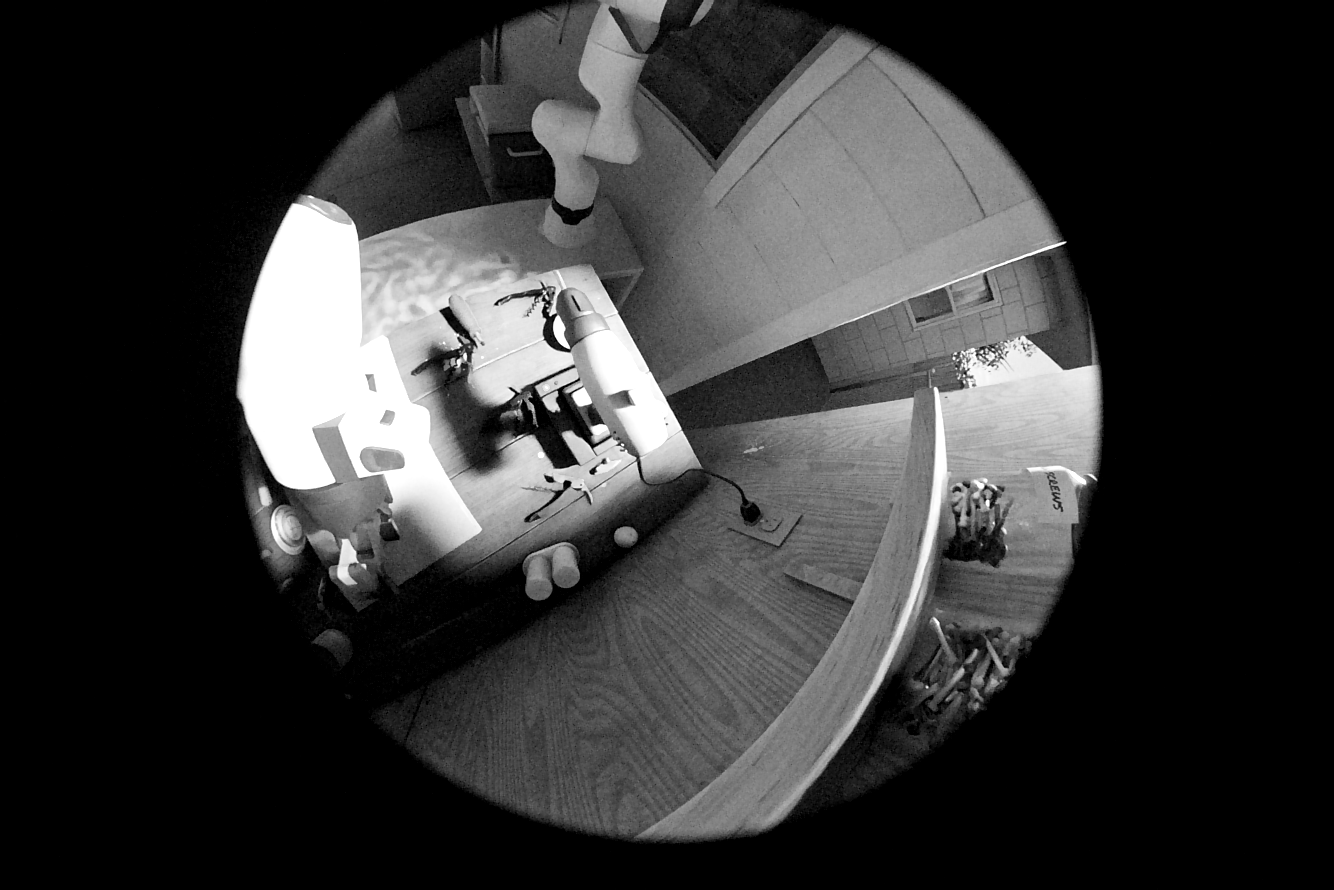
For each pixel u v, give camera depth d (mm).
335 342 65
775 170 366
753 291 601
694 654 195
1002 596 70
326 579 156
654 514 499
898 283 323
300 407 52
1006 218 118
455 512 277
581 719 145
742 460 608
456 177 952
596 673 205
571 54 381
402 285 375
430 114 683
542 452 410
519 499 378
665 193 605
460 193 979
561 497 401
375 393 120
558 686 193
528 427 404
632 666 204
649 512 495
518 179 759
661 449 528
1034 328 737
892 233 288
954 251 214
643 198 679
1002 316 943
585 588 392
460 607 286
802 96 218
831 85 172
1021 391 181
